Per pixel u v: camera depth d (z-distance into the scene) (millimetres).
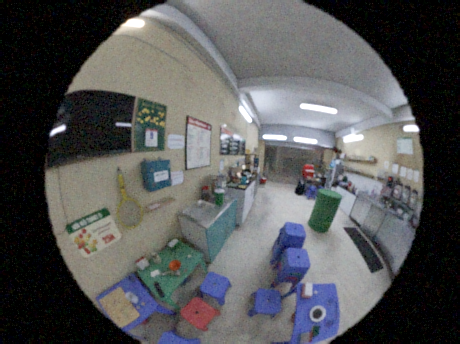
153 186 626
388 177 732
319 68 817
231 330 301
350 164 2589
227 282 718
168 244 841
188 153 1106
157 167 664
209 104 1270
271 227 1963
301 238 910
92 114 164
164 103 675
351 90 800
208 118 1330
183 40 449
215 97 1352
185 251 868
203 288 623
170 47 405
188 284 766
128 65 224
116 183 446
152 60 363
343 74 629
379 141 1045
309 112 2620
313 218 1785
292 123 4121
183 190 1128
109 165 385
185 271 643
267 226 2002
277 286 778
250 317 444
